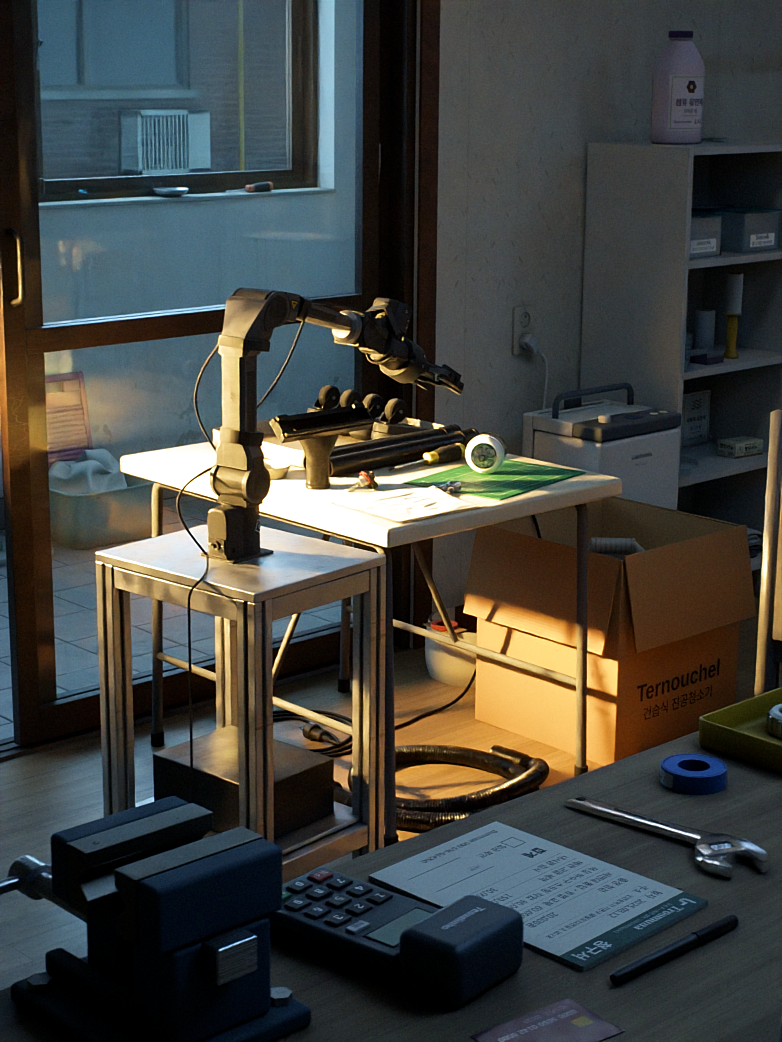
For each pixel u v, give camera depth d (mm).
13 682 3878
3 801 3648
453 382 3406
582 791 1621
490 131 4458
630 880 1438
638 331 4658
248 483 3044
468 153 4422
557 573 3844
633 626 3743
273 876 1193
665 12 4806
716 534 3921
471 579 4015
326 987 1278
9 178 3635
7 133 3614
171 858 1175
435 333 4451
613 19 4678
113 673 3144
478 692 4099
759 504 5069
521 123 4524
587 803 1577
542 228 4641
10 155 3627
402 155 4310
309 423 3494
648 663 3853
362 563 3074
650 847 1508
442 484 3562
